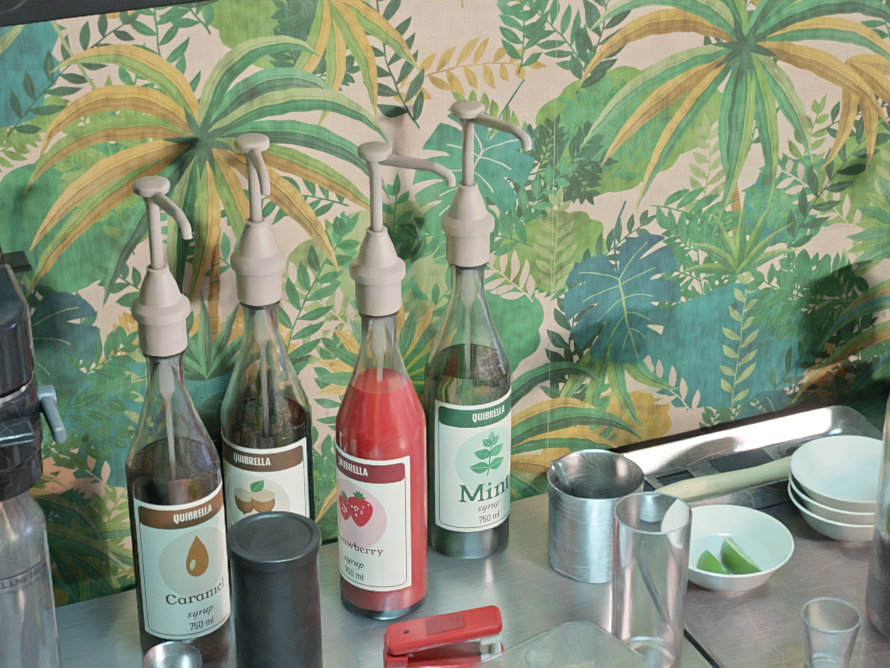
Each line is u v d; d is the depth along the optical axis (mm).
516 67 1703
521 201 1763
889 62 1862
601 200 1797
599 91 1747
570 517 1725
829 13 1811
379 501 1645
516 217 1768
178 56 1576
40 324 1626
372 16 1629
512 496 1899
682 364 1915
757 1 1774
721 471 1898
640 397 1911
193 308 1676
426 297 1765
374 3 1625
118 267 1632
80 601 1754
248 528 1529
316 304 1723
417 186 1714
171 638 1624
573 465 1783
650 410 1923
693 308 1891
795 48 1812
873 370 2018
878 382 2028
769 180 1863
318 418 1773
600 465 1787
